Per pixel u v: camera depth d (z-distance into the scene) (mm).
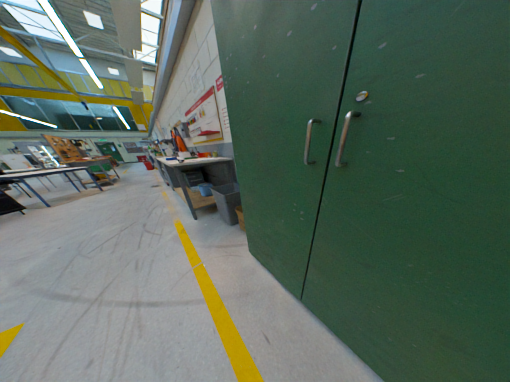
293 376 501
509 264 187
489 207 182
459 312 244
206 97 1545
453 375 287
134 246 1238
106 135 10053
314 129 322
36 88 7815
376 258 321
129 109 10252
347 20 219
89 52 8100
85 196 2797
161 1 5518
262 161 512
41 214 2036
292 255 590
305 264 542
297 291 673
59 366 553
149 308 742
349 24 219
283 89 344
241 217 1284
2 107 7464
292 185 440
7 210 1845
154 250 1175
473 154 177
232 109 537
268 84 372
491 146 166
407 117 208
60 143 3171
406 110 206
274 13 296
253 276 894
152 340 615
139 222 1657
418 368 341
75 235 1456
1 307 785
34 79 7715
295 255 572
